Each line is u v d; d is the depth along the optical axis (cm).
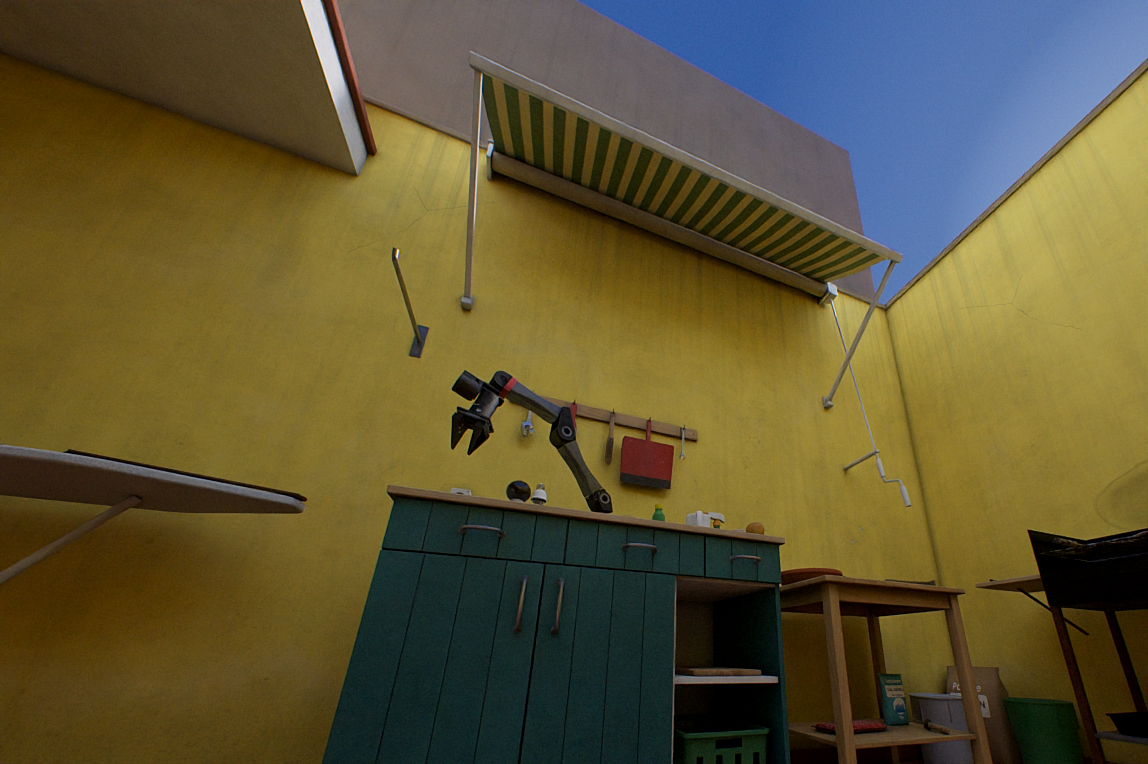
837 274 260.3
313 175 179.9
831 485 237.7
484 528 106.2
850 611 202.8
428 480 158.5
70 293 135.8
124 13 140.3
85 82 157.5
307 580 135.3
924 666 221.2
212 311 149.4
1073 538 175.9
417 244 188.0
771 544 143.7
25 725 105.1
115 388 132.5
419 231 190.5
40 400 125.1
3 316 127.9
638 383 209.6
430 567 102.9
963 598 231.3
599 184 218.0
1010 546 212.4
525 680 102.8
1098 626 176.0
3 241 133.6
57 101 152.0
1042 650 193.4
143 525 124.9
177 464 132.3
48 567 115.0
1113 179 193.0
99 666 112.8
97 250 142.2
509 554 110.7
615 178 208.0
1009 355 226.2
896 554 239.8
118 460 99.1
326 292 166.4
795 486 227.2
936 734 151.9
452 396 172.2
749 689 147.0
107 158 152.2
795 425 242.1
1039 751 167.8
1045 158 221.0
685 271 248.4
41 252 136.3
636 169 196.2
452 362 176.8
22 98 148.1
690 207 219.4
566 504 175.8
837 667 138.4
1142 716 148.5
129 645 116.1
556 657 107.1
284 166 176.3
